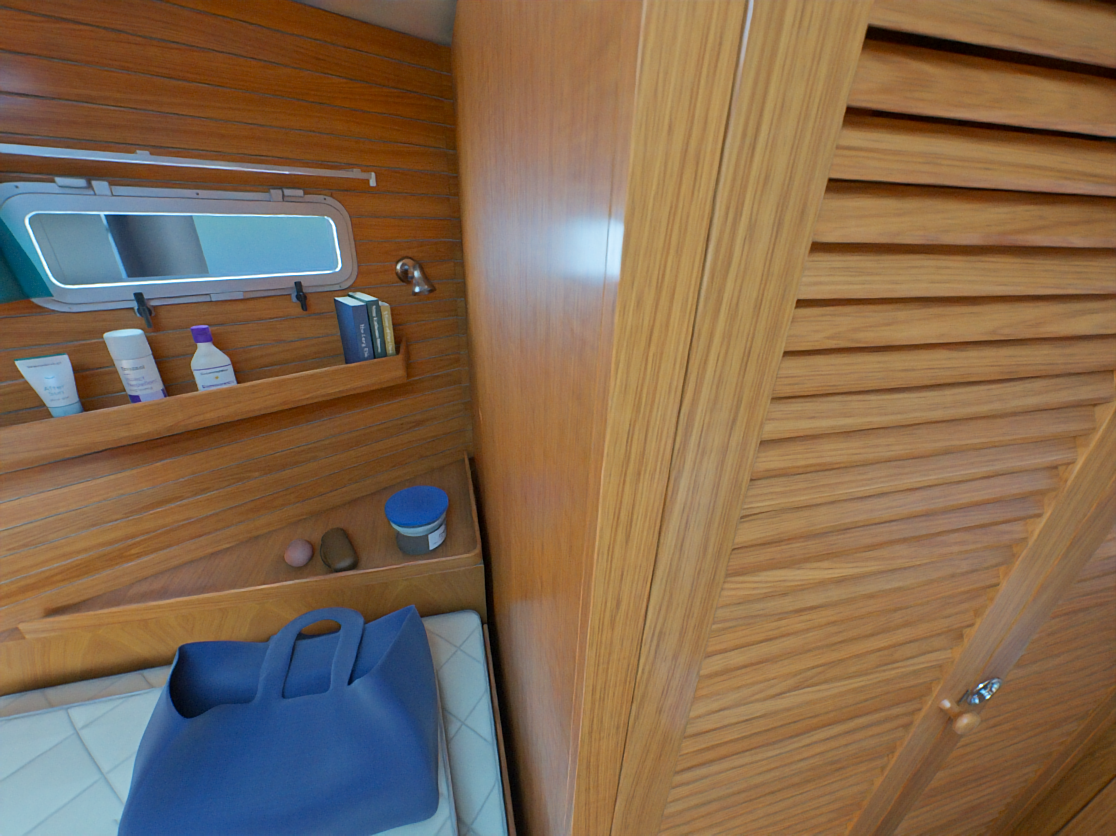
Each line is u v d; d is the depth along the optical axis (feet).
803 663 1.264
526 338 1.332
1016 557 1.308
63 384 2.492
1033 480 1.176
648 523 0.840
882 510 1.049
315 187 3.269
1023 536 1.269
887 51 0.630
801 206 0.648
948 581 1.303
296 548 3.414
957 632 1.462
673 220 0.606
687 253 0.631
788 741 1.476
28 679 2.975
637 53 0.517
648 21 0.502
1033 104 0.696
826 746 1.558
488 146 1.783
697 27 0.517
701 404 0.755
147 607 2.975
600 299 0.700
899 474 1.015
